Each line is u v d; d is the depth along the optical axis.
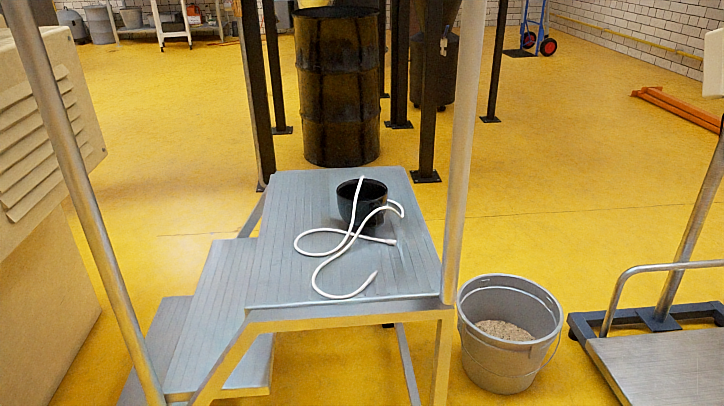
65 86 1.085
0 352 1.156
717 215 2.180
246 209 2.314
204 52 5.784
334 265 0.904
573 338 1.511
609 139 3.032
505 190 2.439
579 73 4.541
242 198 2.416
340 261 0.913
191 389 0.896
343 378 1.403
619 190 2.415
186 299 1.429
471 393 1.347
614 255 1.920
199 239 2.085
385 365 1.444
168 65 5.188
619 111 3.521
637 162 2.713
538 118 3.412
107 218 2.262
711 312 1.546
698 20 4.199
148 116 3.624
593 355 1.344
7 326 1.187
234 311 1.087
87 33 6.721
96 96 4.154
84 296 1.565
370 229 1.015
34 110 0.975
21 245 1.261
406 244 0.962
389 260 0.915
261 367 0.941
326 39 2.363
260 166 2.360
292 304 0.809
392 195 1.146
